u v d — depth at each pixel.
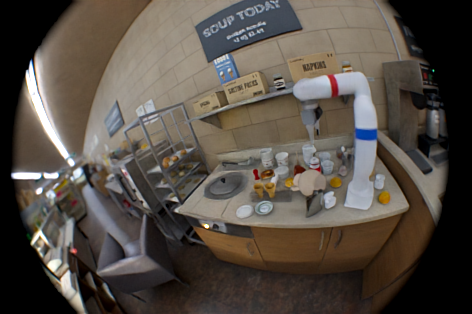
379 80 0.551
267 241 0.741
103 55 1.360
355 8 0.336
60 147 3.173
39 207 1.869
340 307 0.382
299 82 0.439
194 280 1.121
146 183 1.392
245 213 0.735
